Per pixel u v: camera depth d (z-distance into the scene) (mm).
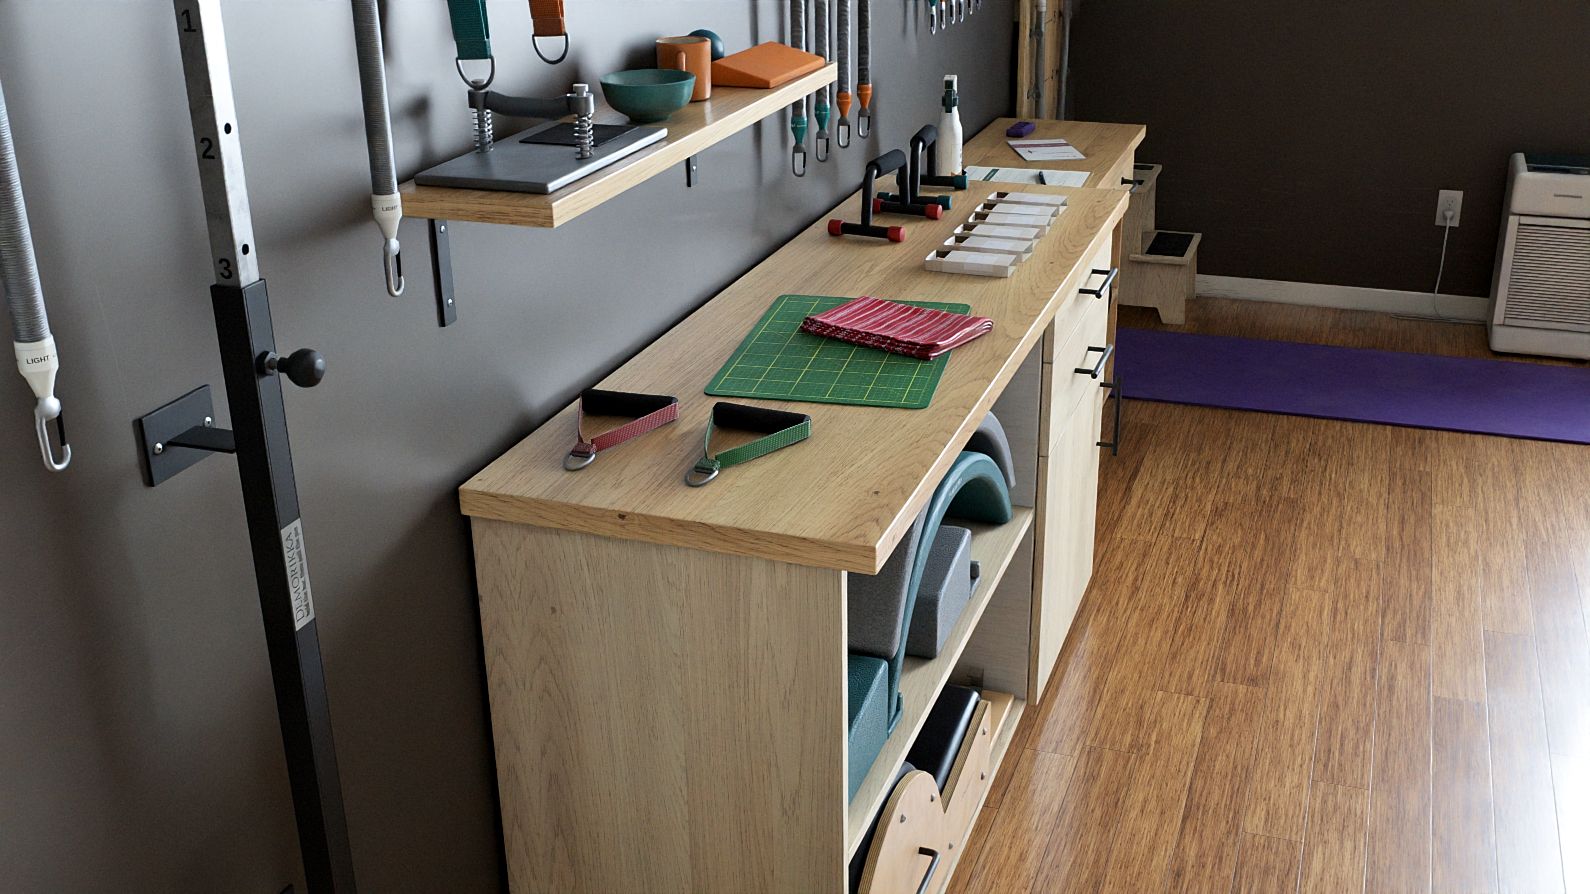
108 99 1306
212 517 1490
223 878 1565
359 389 1688
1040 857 2635
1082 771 2861
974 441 2584
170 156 1382
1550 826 2683
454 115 1799
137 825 1439
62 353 1291
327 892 1563
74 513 1324
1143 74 5251
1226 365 4774
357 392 1685
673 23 2315
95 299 1319
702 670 1869
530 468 1916
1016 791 2809
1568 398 4481
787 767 1879
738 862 1957
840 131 2943
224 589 1518
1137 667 3191
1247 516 3828
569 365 2134
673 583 1838
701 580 1823
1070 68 5210
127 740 1415
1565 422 4316
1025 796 2794
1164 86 5242
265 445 1380
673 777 1943
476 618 1978
